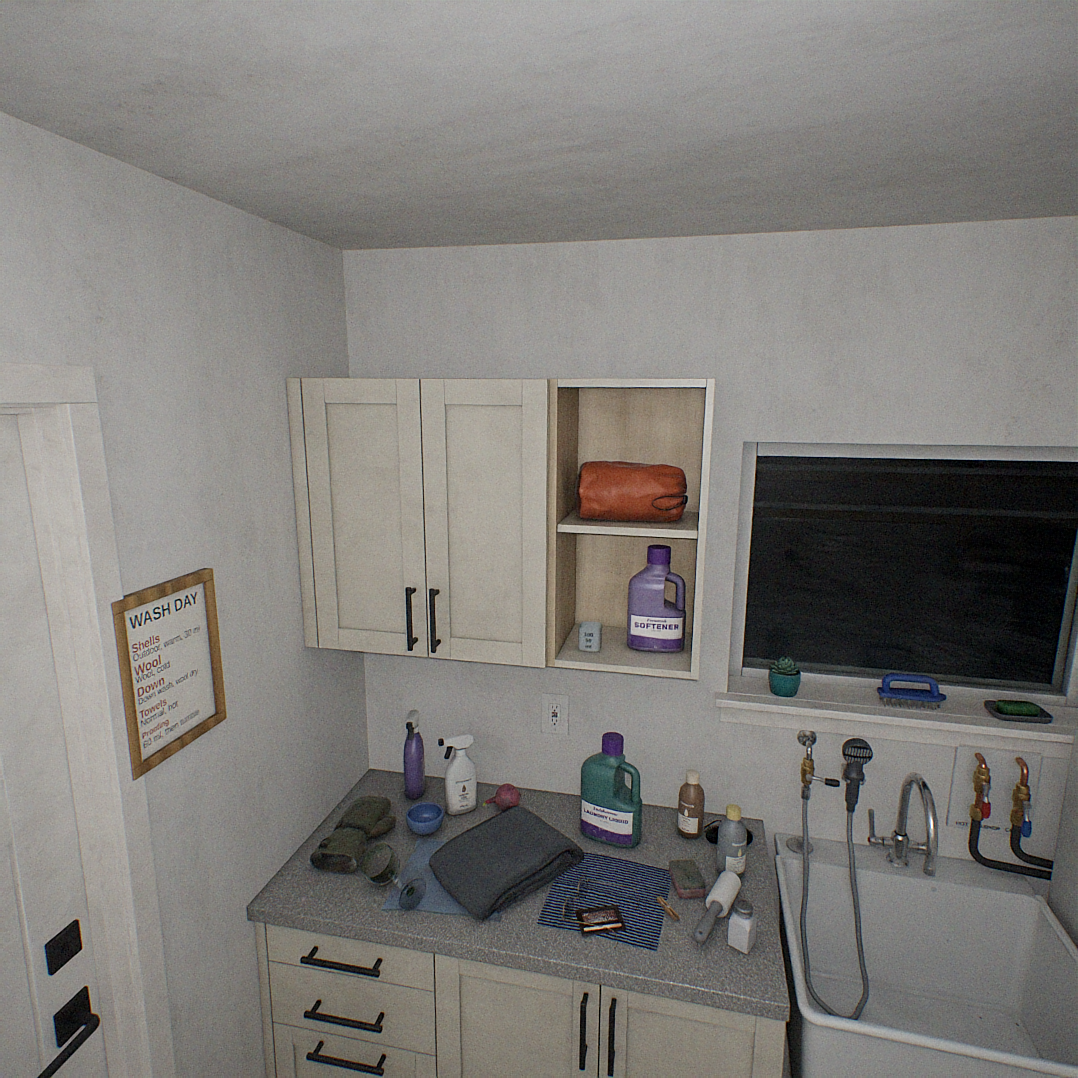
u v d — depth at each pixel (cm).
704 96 91.4
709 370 176.8
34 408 109.9
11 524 110.8
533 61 82.0
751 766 195.7
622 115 97.5
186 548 138.7
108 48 80.9
